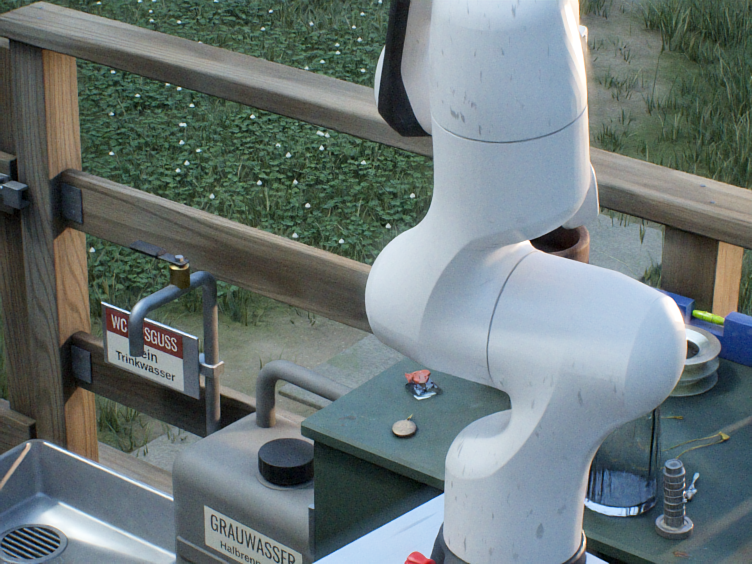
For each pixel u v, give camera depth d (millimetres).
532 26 1312
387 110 1756
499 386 1486
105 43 2737
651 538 1908
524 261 1475
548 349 1435
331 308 2689
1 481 3033
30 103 2886
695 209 2238
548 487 1505
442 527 1597
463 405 2143
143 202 2846
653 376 1425
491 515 1520
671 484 1887
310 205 5770
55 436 3125
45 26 2803
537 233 1400
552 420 1459
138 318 2652
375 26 7071
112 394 3040
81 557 2950
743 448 2065
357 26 7025
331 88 2578
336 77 6627
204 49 2716
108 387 3040
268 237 2726
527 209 1382
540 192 1376
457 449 1542
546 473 1496
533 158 1359
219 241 2778
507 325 1451
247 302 5141
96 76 6676
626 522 1934
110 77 6687
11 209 2998
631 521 1936
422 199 5752
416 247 1473
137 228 2873
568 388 1439
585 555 1586
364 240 5438
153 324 2847
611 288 1440
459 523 1545
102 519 3037
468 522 1536
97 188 2897
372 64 6687
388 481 2073
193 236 2807
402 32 1662
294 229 5493
